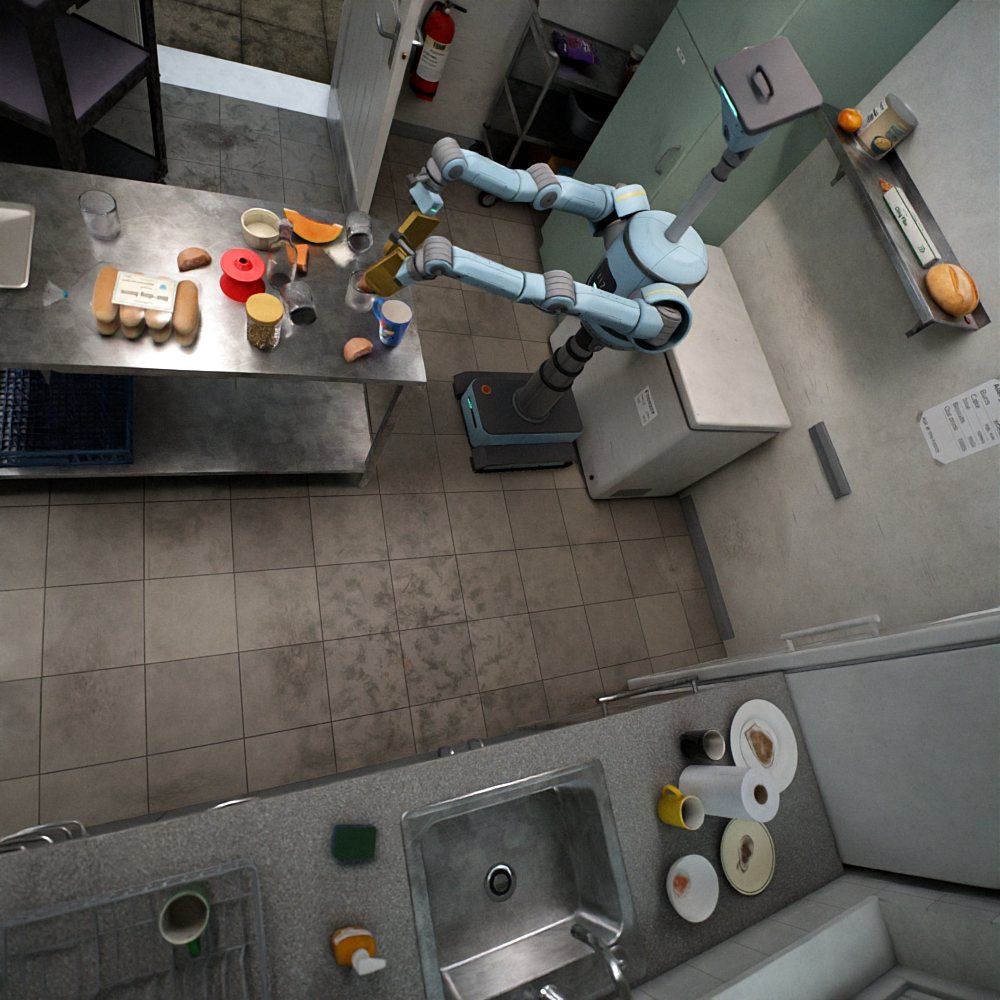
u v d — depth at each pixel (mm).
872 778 1557
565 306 1547
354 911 1119
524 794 1340
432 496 2551
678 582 2951
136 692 1842
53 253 1350
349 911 1116
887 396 2129
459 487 2624
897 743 1492
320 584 2214
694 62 2158
